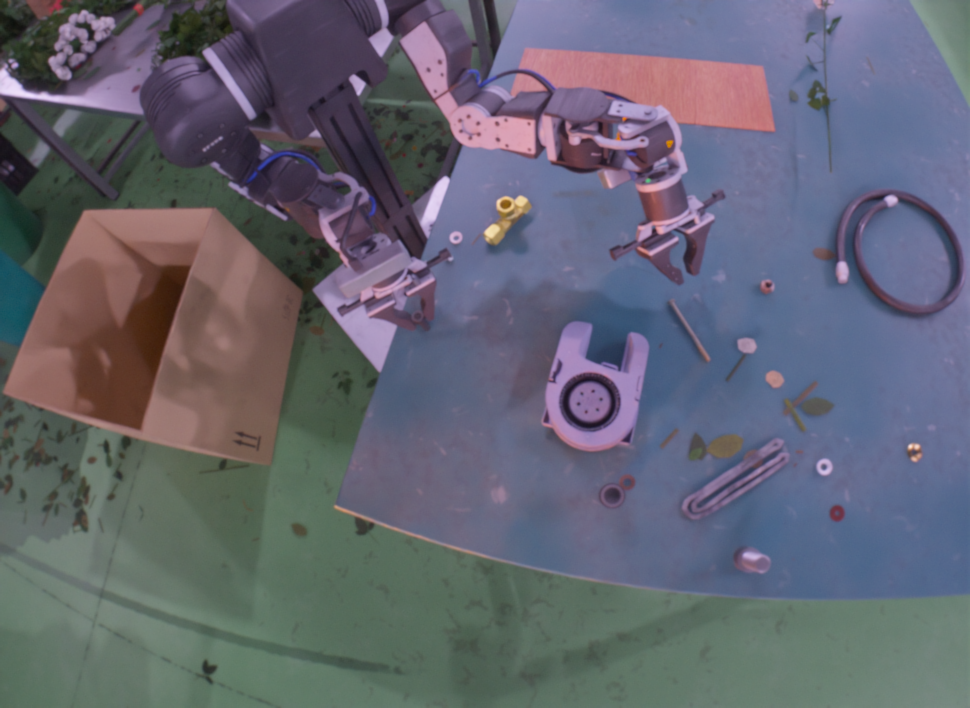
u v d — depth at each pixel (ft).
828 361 1.859
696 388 1.905
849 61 3.135
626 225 2.529
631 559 1.466
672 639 2.587
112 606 2.782
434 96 2.072
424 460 1.836
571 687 2.428
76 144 7.658
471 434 1.900
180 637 2.671
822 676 2.124
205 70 1.604
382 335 3.244
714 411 1.822
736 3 3.737
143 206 6.372
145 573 3.052
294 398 4.355
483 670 2.580
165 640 2.633
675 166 1.890
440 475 1.786
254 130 3.329
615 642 2.640
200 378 3.267
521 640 2.733
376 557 3.280
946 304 1.845
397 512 1.685
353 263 1.750
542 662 2.593
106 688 2.239
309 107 1.957
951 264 2.013
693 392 1.896
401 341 2.235
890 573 1.194
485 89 2.176
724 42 3.424
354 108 2.095
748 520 1.486
